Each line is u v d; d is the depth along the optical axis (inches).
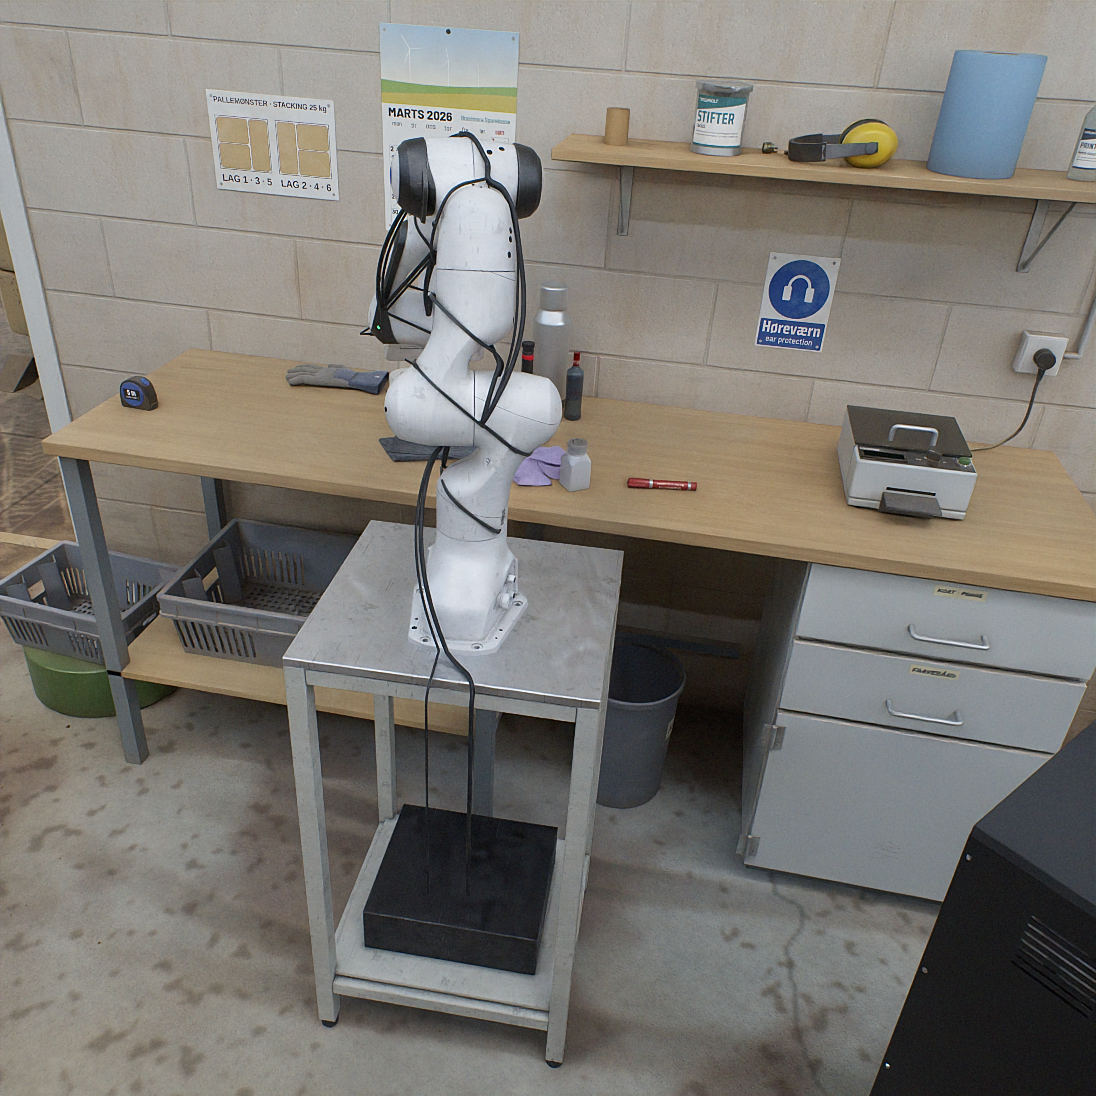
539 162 53.85
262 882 84.30
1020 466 82.49
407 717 86.22
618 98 78.95
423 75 80.86
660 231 83.43
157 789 93.08
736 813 94.20
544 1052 72.33
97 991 74.84
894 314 83.10
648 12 75.56
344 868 86.03
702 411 89.66
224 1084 69.16
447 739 101.14
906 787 77.88
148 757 96.72
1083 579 66.66
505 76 79.67
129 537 111.70
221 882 84.10
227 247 91.85
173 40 83.54
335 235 89.21
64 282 97.06
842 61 74.68
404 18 79.14
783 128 77.71
